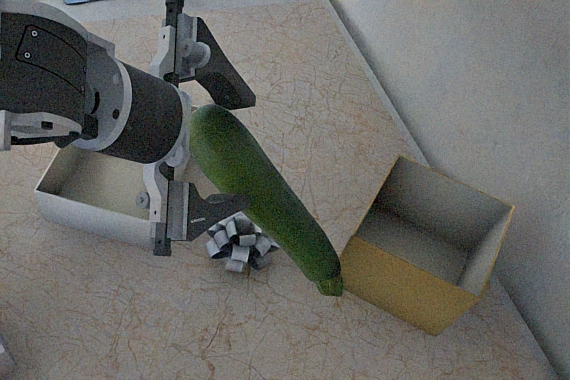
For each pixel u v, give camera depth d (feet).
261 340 1.628
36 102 0.810
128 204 1.842
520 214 1.753
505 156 1.768
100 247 1.757
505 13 1.654
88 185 1.872
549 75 1.545
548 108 1.570
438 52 1.988
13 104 0.802
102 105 0.975
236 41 2.355
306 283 1.743
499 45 1.702
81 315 1.628
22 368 1.530
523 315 1.828
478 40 1.784
